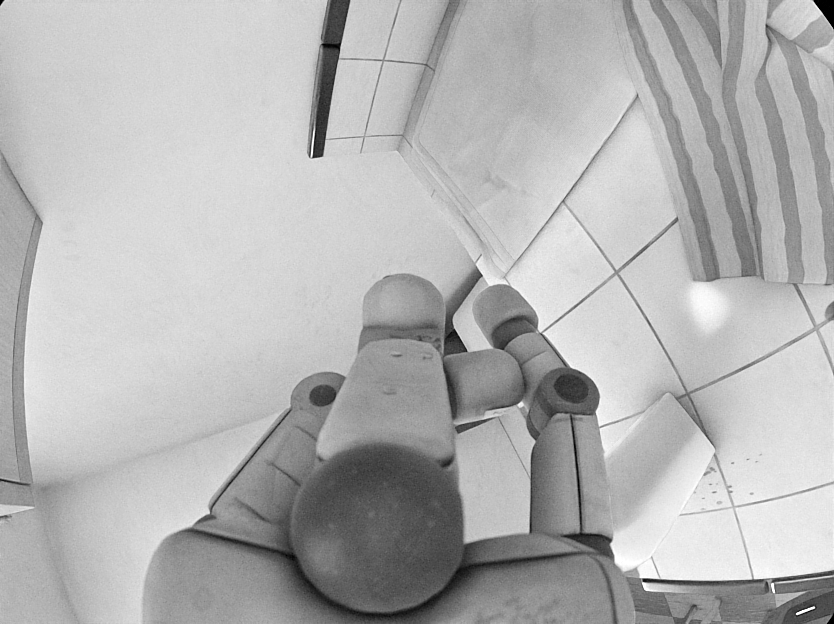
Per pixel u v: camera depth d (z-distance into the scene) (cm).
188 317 55.8
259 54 24.8
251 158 35.7
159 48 18.7
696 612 83.4
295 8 22.0
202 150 31.1
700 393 18.2
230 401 104.0
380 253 69.4
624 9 12.8
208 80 24.4
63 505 87.5
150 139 26.0
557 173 23.9
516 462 163.2
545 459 8.5
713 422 17.4
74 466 85.6
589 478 7.5
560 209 25.5
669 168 16.3
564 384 10.1
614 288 23.2
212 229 42.1
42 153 18.4
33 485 79.4
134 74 19.3
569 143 21.8
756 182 11.0
